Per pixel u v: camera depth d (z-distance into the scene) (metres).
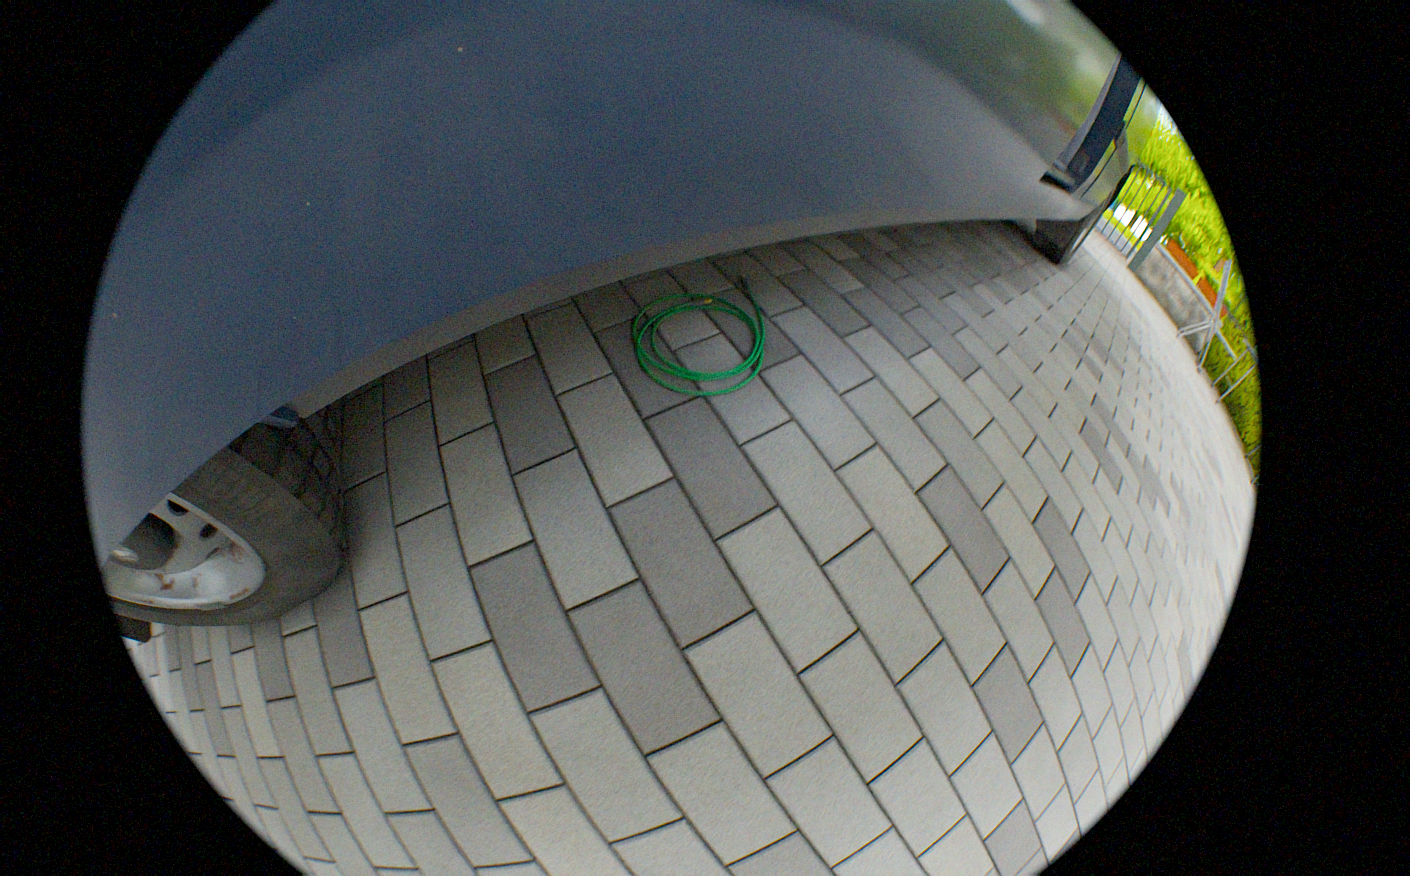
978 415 0.544
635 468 0.481
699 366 0.574
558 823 0.237
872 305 0.681
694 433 0.511
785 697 0.332
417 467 0.467
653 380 0.557
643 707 0.327
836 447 0.504
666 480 0.480
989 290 0.789
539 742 0.297
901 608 0.381
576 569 0.409
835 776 0.271
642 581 0.411
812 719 0.315
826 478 0.478
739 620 0.385
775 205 0.072
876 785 0.255
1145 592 0.310
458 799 0.235
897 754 0.276
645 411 0.528
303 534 0.233
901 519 0.446
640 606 0.390
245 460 0.154
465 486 0.457
